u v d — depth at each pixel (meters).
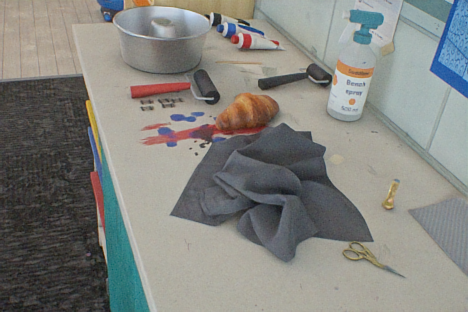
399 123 0.986
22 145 2.173
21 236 1.721
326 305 0.612
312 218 0.747
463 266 0.691
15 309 1.468
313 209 0.764
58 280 1.581
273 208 0.729
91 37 1.234
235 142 0.873
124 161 0.815
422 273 0.676
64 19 3.496
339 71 0.973
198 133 0.912
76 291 1.554
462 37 0.808
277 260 0.668
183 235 0.688
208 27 1.111
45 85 2.653
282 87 1.113
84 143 2.240
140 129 0.902
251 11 1.558
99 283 1.592
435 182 0.866
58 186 1.970
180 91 1.042
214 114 0.977
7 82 2.637
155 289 0.604
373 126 1.010
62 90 2.627
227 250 0.673
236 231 0.707
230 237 0.695
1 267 1.594
